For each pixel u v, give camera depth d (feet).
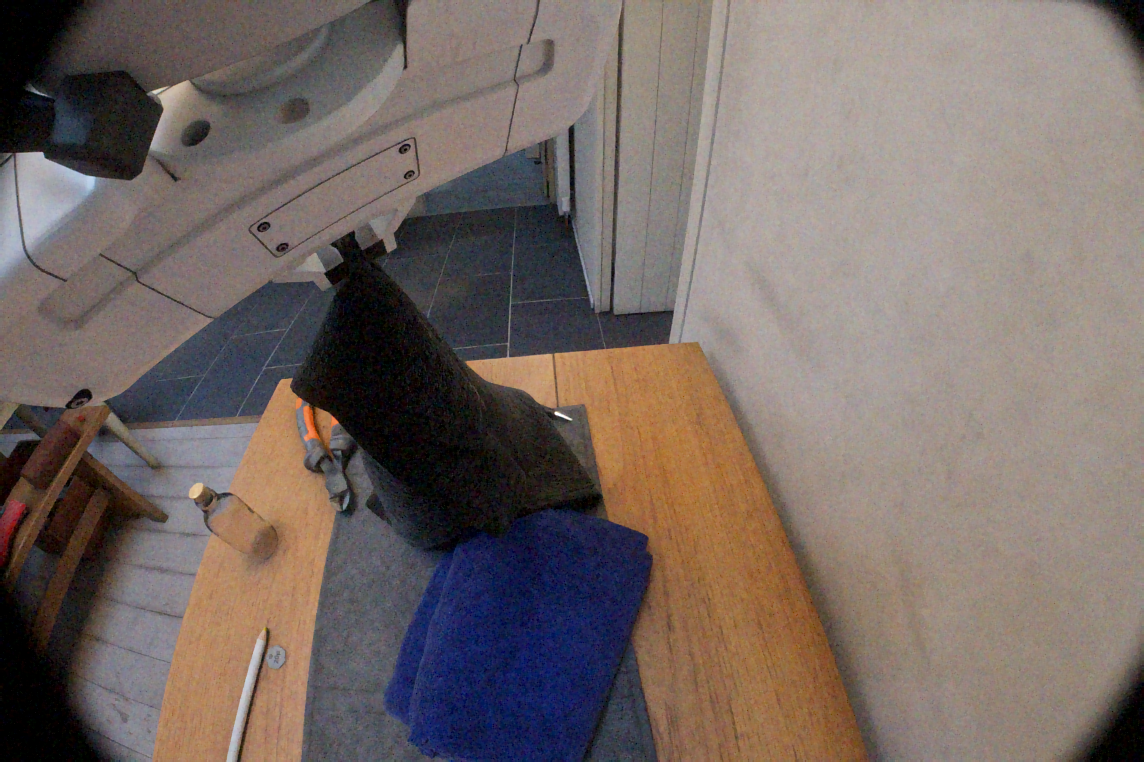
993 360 0.479
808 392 1.032
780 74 0.916
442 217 8.838
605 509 1.131
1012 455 0.444
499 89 0.319
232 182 0.210
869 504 0.792
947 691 0.490
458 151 0.368
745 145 1.190
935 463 0.606
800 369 1.064
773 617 0.893
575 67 0.348
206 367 5.021
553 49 0.306
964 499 0.534
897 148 0.609
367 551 0.997
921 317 0.628
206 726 0.560
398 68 0.212
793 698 0.735
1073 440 0.341
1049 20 0.248
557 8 0.254
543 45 0.302
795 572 0.979
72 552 1.953
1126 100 0.195
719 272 1.549
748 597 0.939
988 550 0.471
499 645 0.719
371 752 0.617
